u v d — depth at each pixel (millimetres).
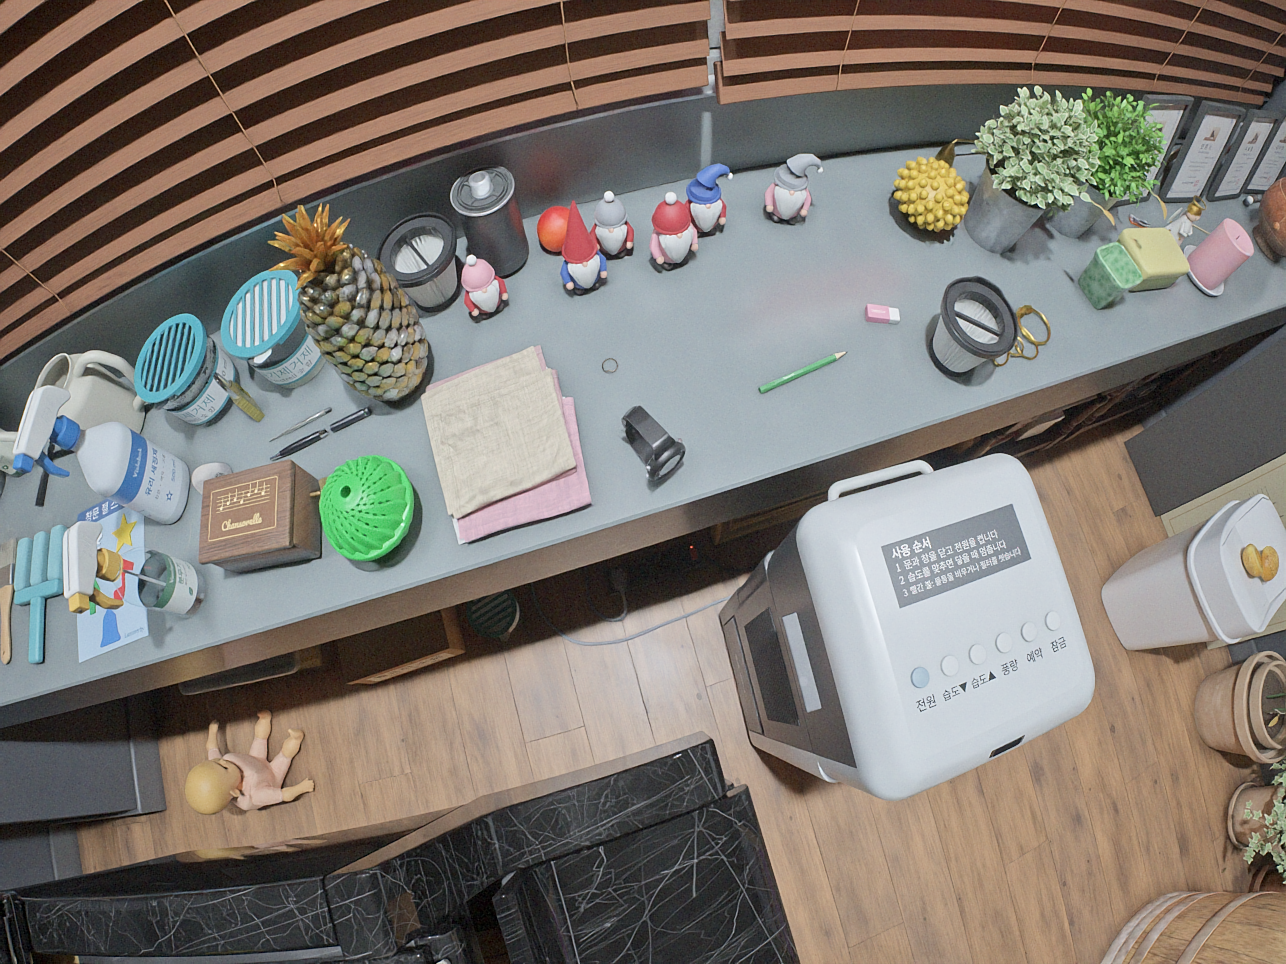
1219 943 743
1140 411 1503
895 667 507
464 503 604
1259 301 770
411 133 544
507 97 550
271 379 644
